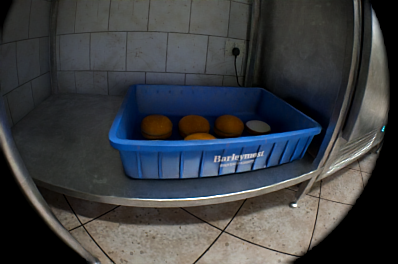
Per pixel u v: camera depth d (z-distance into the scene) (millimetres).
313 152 494
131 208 465
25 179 122
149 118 548
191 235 392
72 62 817
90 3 743
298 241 313
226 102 744
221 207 505
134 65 883
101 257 256
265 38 850
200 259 308
